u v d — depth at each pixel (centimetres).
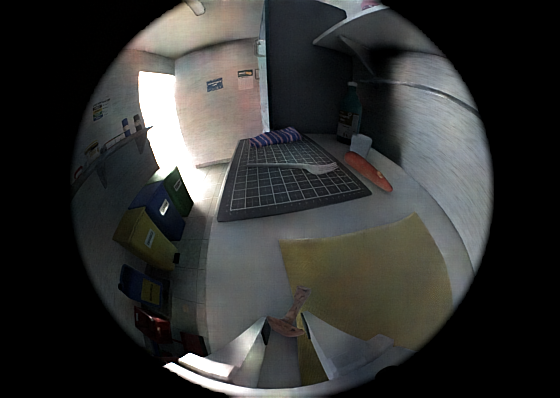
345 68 35.7
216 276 11.1
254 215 18.5
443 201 14.2
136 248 38.5
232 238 15.5
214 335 5.1
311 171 26.8
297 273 11.8
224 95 157.9
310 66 35.7
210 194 162.2
